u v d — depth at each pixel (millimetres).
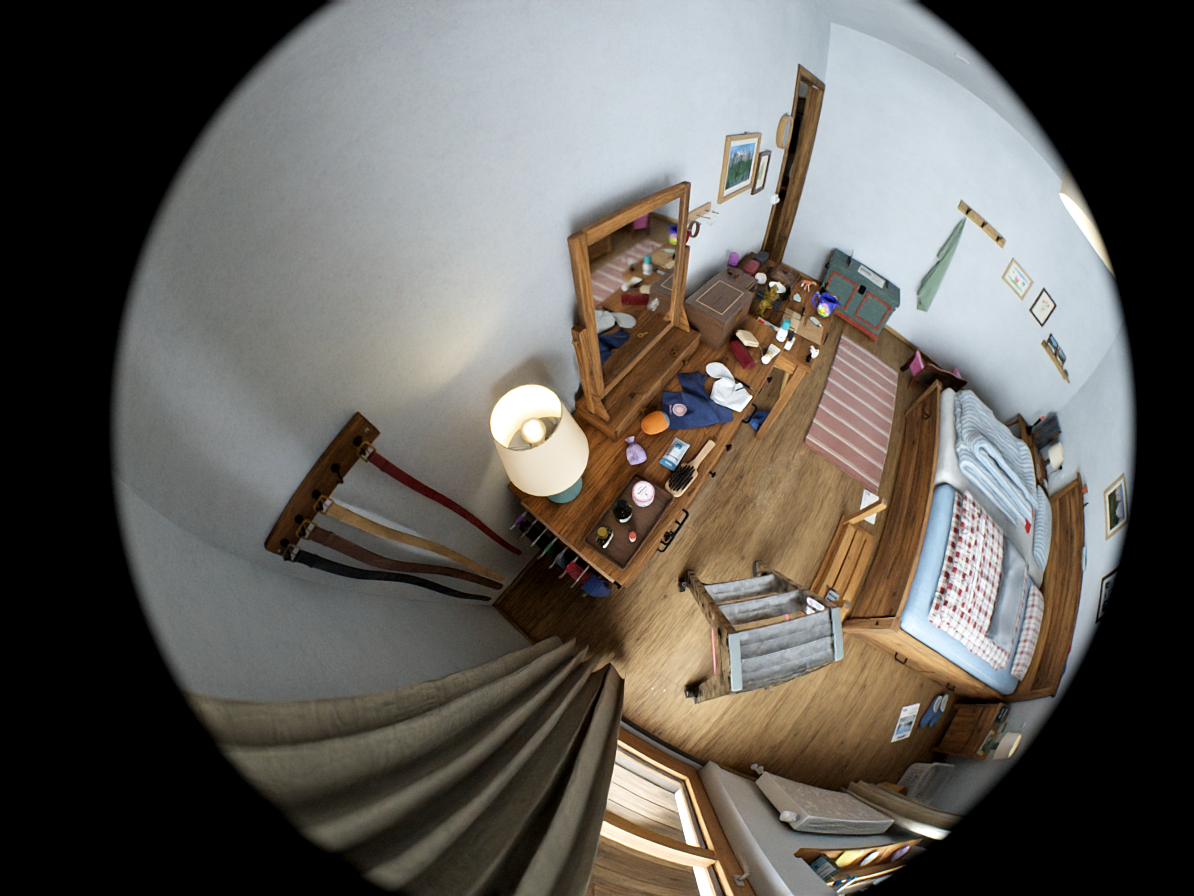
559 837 170
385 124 218
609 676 1144
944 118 622
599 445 1080
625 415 1039
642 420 1078
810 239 2560
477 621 1178
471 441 795
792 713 1170
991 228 960
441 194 378
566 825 205
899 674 1132
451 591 979
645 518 951
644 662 1413
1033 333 1054
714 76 587
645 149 654
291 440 351
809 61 833
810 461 1930
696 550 1705
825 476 1872
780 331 1263
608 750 568
